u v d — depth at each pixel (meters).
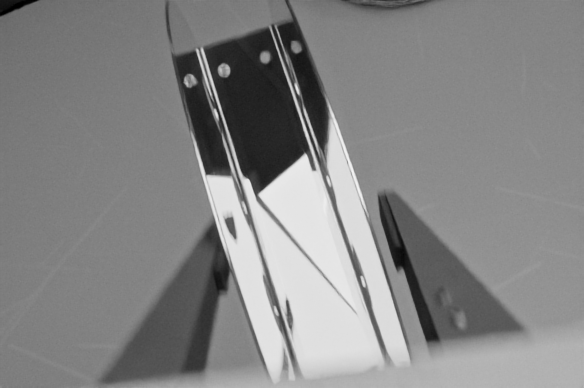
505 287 0.533
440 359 0.065
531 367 0.062
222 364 0.500
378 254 0.152
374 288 0.192
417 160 0.618
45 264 0.559
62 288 0.545
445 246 0.138
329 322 0.245
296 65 0.214
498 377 0.061
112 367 0.111
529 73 0.687
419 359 0.066
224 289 0.149
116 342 0.513
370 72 0.695
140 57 0.721
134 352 0.115
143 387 0.105
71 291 0.543
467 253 0.554
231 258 0.152
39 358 0.507
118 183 0.612
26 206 0.598
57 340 0.516
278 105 0.267
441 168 0.611
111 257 0.562
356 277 0.248
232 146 0.264
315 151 0.261
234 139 0.265
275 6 0.222
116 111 0.670
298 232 0.254
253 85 0.270
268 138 0.264
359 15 0.755
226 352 0.506
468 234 0.566
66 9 0.780
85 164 0.627
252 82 0.270
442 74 0.690
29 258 0.564
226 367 0.498
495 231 0.567
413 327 0.514
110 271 0.553
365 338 0.242
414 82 0.683
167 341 0.117
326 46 0.722
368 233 0.158
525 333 0.104
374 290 0.195
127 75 0.703
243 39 0.276
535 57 0.703
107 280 0.548
